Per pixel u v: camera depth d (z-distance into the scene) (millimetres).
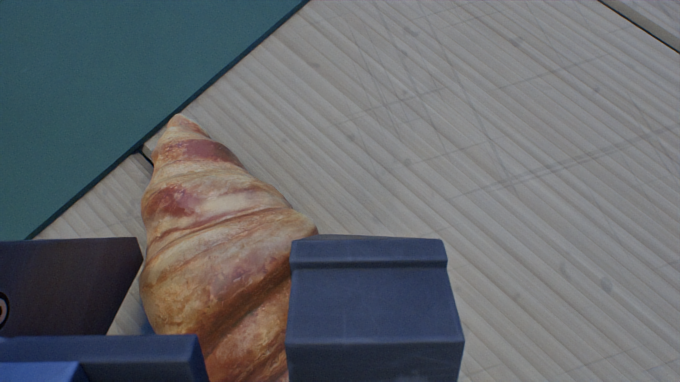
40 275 115
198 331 148
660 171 199
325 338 66
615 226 192
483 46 221
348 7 230
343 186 201
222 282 147
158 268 155
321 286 74
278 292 156
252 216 163
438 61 219
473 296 185
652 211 194
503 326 181
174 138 185
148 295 156
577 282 186
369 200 199
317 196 200
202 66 218
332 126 210
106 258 147
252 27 224
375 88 216
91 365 60
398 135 208
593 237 191
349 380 71
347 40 224
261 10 227
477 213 196
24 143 209
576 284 185
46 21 229
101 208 202
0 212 199
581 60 217
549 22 224
